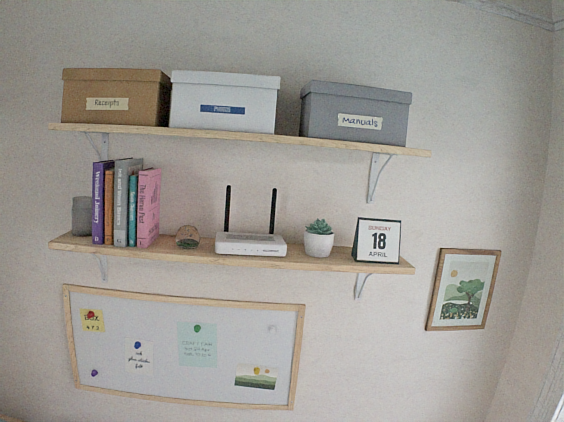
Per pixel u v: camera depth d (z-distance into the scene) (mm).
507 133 1176
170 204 1145
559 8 1076
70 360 1203
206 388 1235
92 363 1199
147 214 981
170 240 1091
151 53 1074
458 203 1201
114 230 969
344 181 1167
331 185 1166
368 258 1032
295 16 1084
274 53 1098
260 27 1083
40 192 1112
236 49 1089
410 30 1109
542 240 1203
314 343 1242
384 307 1238
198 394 1237
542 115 1175
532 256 1250
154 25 1062
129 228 983
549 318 1110
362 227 1043
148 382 1220
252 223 1169
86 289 1152
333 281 1212
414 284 1233
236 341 1213
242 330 1209
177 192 1141
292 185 1159
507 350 1306
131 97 915
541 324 1146
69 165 1107
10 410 1226
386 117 963
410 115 1149
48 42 1043
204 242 1105
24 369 1200
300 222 1177
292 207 1169
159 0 1051
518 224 1228
